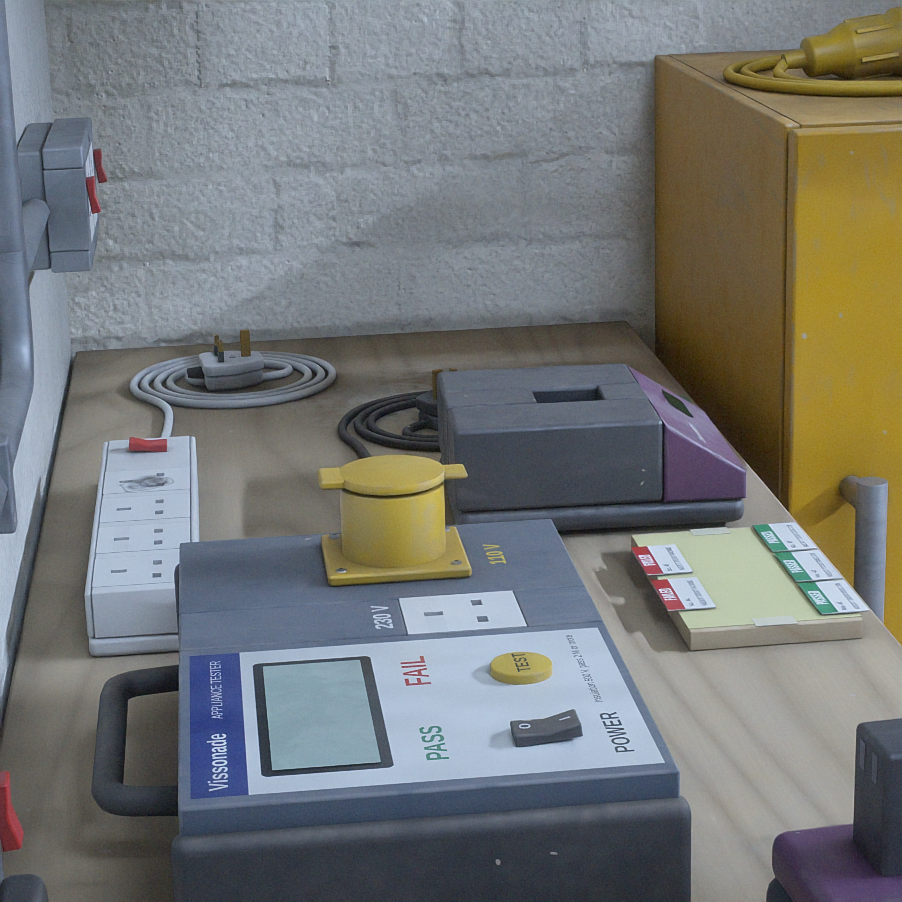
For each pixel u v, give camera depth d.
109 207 1.902
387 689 0.950
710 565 1.315
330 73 1.891
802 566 1.303
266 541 1.144
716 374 1.752
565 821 0.856
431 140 1.918
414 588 1.070
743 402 1.667
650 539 1.363
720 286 1.719
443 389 1.475
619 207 1.956
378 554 1.082
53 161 1.456
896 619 1.592
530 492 1.393
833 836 0.873
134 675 1.063
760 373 1.609
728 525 1.423
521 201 1.943
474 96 1.912
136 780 1.077
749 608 1.244
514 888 0.861
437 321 1.966
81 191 1.464
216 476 1.558
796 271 1.507
